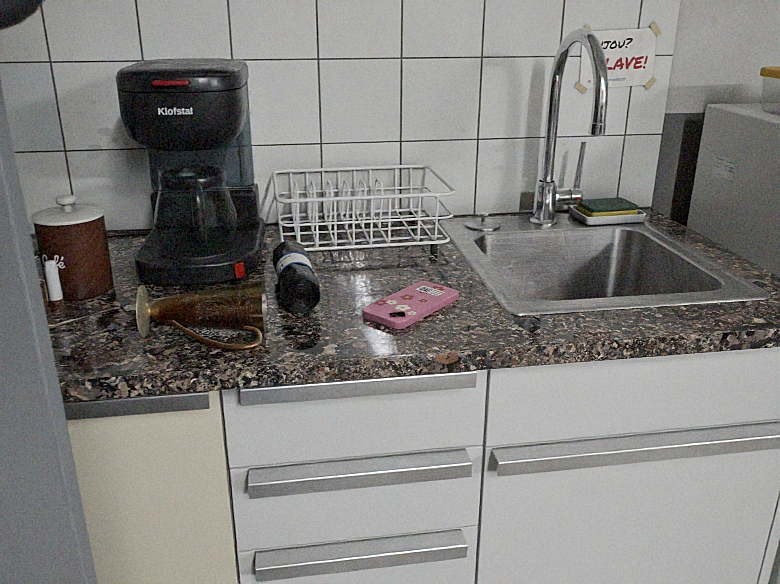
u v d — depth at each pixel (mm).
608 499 1062
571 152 1419
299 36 1259
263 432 927
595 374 976
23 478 310
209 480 941
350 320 965
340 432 945
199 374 838
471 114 1358
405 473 945
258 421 920
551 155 1324
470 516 1033
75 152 1270
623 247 1362
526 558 1080
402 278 1110
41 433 336
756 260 1240
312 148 1335
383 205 1397
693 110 1435
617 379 985
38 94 1227
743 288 1067
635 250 1348
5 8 252
